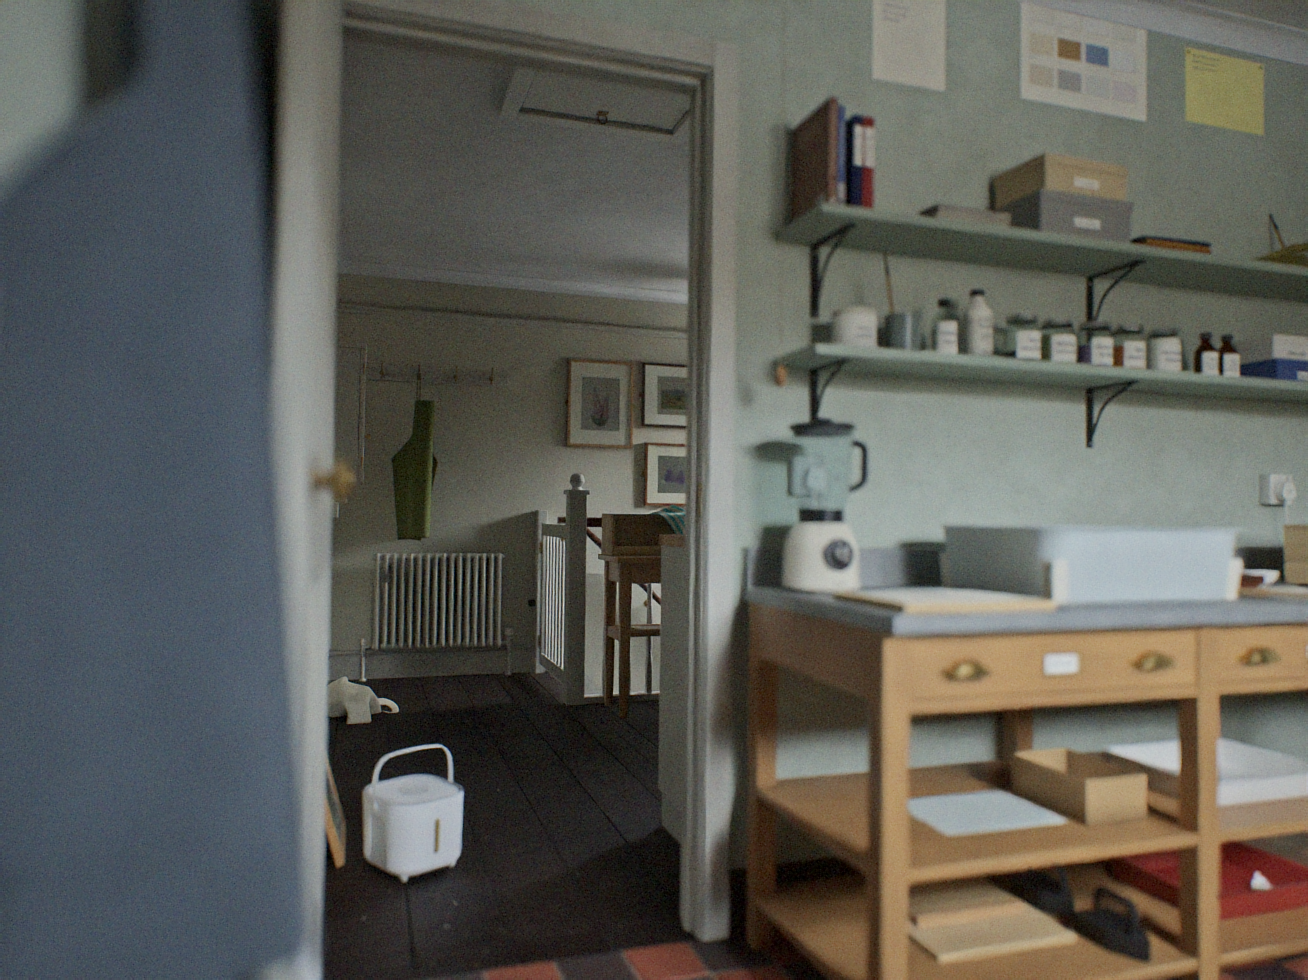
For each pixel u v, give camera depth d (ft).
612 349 18.604
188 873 1.890
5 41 1.634
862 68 7.293
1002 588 6.198
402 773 10.862
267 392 2.143
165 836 1.870
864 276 7.262
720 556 6.767
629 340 18.721
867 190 6.553
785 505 7.007
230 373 2.021
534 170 12.306
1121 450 8.034
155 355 1.913
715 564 6.754
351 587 16.945
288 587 2.163
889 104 7.364
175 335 1.940
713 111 6.823
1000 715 7.583
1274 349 7.941
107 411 1.841
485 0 6.304
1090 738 7.868
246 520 2.016
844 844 5.451
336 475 3.491
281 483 2.188
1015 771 6.466
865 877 6.924
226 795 1.937
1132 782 5.942
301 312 3.349
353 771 10.918
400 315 17.269
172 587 1.911
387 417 17.204
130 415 1.875
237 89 2.165
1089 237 7.158
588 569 18.359
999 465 7.629
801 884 6.777
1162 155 8.246
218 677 1.947
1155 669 5.622
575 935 6.753
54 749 1.736
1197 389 7.908
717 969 6.274
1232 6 8.170
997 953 5.729
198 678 1.925
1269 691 8.524
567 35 6.481
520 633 17.907
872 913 5.070
